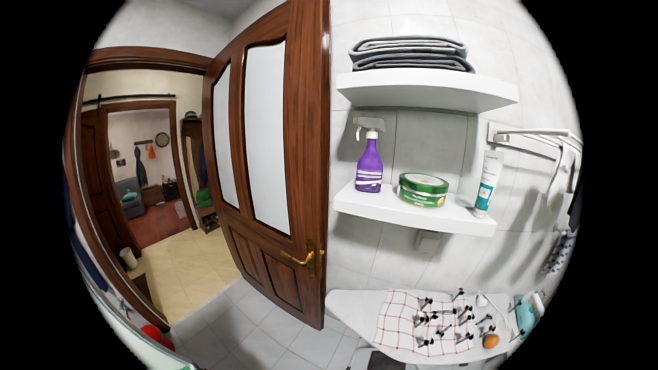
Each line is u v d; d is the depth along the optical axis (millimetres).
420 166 414
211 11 514
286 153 458
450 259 398
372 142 371
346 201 351
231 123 595
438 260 425
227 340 526
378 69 253
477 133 295
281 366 433
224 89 617
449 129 343
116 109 544
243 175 623
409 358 173
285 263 632
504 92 124
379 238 538
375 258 566
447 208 278
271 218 616
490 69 209
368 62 263
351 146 516
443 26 242
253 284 1061
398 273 523
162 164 2591
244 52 475
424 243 403
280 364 447
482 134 286
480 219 207
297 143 428
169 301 602
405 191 323
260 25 396
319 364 475
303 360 501
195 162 1770
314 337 695
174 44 427
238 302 904
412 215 278
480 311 208
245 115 557
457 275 383
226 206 832
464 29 204
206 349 373
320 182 422
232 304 866
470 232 212
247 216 699
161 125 2401
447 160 365
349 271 656
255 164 585
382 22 338
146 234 1284
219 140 731
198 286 922
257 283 982
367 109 457
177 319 485
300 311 764
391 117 426
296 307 760
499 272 265
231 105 572
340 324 807
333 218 626
